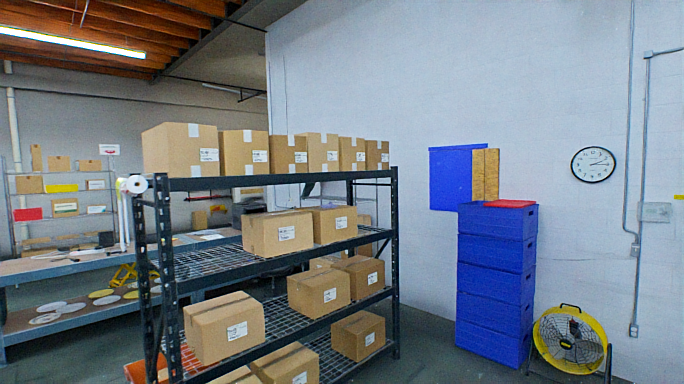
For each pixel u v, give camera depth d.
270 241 2.039
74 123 8.104
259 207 4.962
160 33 6.405
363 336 2.695
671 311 2.384
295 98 5.602
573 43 2.700
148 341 2.080
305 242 2.224
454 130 3.539
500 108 3.172
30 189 5.370
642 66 2.399
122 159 8.862
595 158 2.636
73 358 3.138
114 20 5.397
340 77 4.760
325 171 2.311
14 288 5.139
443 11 3.520
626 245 2.551
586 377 2.660
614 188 2.580
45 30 5.656
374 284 2.770
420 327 3.600
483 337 2.977
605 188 2.622
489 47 3.200
